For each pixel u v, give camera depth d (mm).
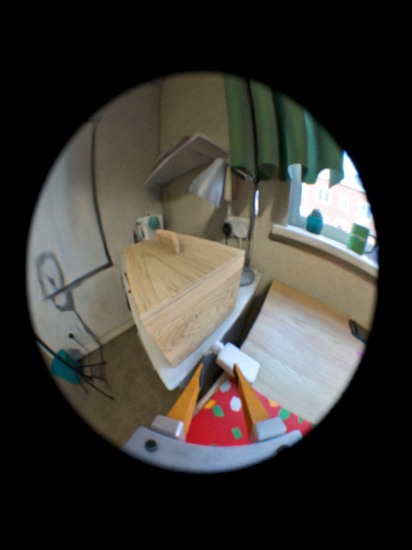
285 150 176
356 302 123
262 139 133
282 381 108
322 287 244
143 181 669
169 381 140
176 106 309
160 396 486
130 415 313
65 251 351
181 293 112
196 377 91
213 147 280
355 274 124
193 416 88
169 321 112
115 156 413
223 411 91
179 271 144
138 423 285
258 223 383
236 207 427
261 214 359
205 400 110
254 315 558
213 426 73
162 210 905
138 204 721
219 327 239
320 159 79
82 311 544
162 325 106
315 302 234
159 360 172
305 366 111
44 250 207
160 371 154
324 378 71
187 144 255
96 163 336
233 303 252
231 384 125
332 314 173
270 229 354
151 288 115
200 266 154
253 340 191
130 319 957
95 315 651
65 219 298
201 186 259
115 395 393
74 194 296
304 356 127
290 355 142
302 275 304
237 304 296
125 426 233
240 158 197
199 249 214
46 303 253
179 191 659
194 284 123
